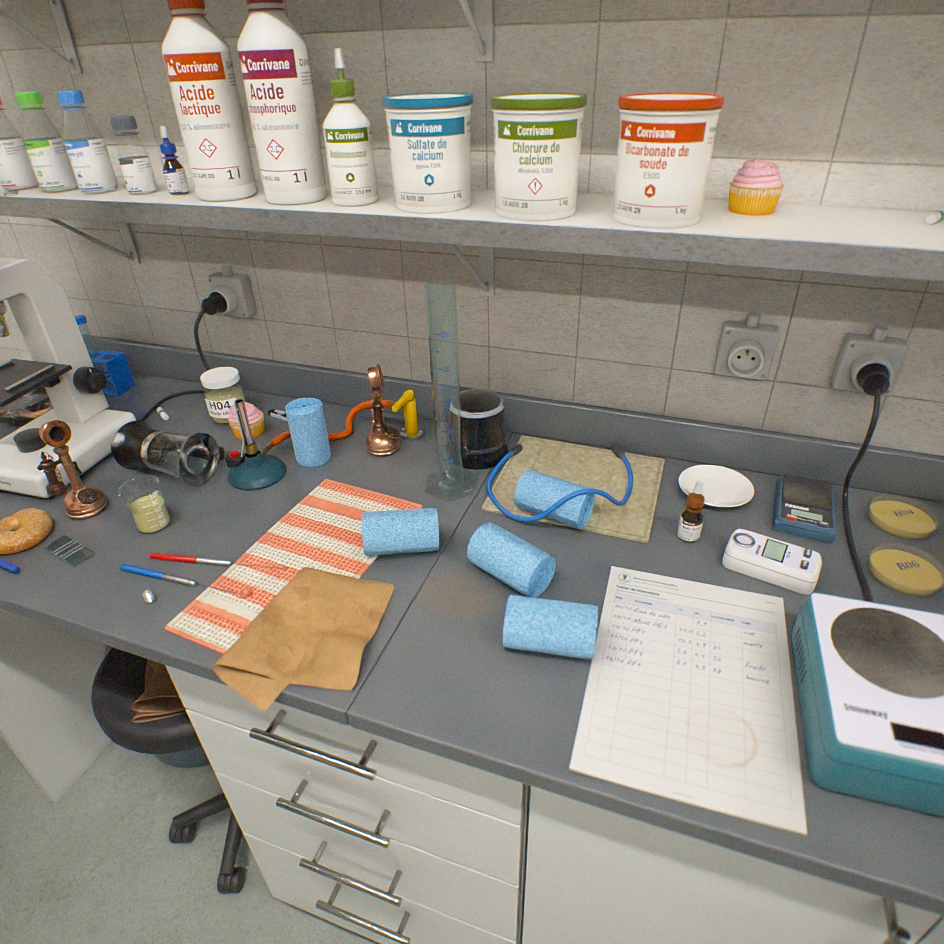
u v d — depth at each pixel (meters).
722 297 0.903
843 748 0.543
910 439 0.918
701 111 0.645
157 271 1.233
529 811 0.723
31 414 1.147
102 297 1.322
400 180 0.794
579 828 0.704
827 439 0.953
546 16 0.793
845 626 0.652
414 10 0.839
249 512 0.954
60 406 1.083
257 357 1.264
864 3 0.684
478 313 1.047
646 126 0.661
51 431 0.898
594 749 0.618
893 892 0.517
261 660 0.701
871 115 0.735
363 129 0.805
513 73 0.840
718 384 0.973
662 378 0.999
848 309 0.854
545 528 0.905
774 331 0.876
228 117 0.855
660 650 0.717
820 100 0.744
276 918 1.292
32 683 1.389
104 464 1.076
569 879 0.777
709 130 0.665
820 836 0.546
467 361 1.104
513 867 0.811
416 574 0.833
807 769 0.597
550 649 0.693
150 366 1.355
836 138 0.758
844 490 0.932
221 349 1.285
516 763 0.611
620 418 1.039
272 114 0.803
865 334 0.864
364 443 1.111
